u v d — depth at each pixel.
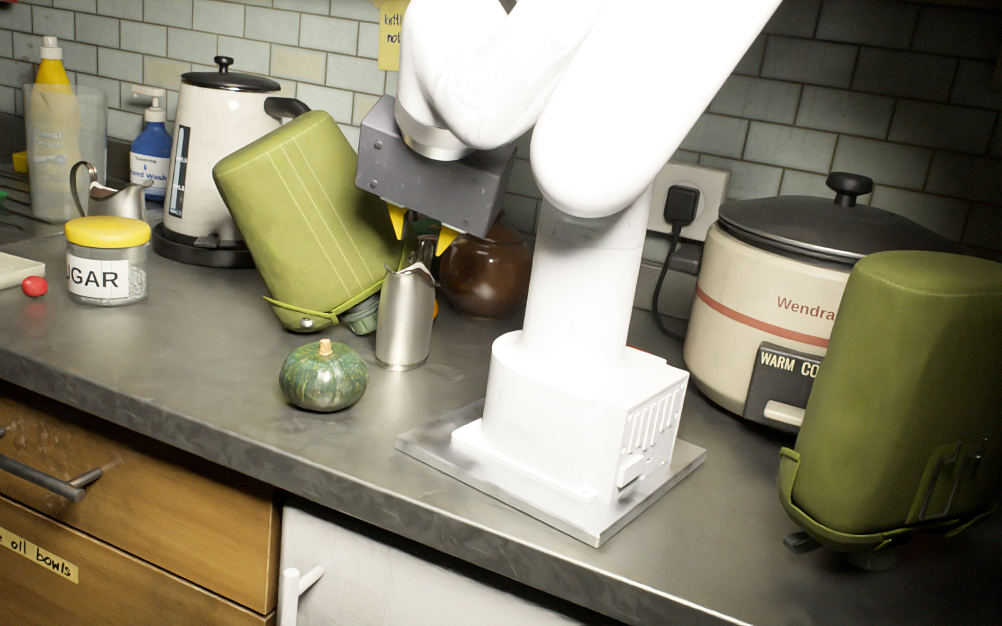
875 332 0.526
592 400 0.605
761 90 1.011
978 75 0.917
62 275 0.967
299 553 0.701
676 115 0.490
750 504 0.670
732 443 0.771
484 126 0.587
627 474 0.623
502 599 0.626
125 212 0.995
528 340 0.659
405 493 0.622
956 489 0.567
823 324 0.733
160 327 0.860
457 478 0.648
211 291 0.979
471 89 0.574
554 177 0.518
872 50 0.953
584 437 0.614
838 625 0.539
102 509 0.808
